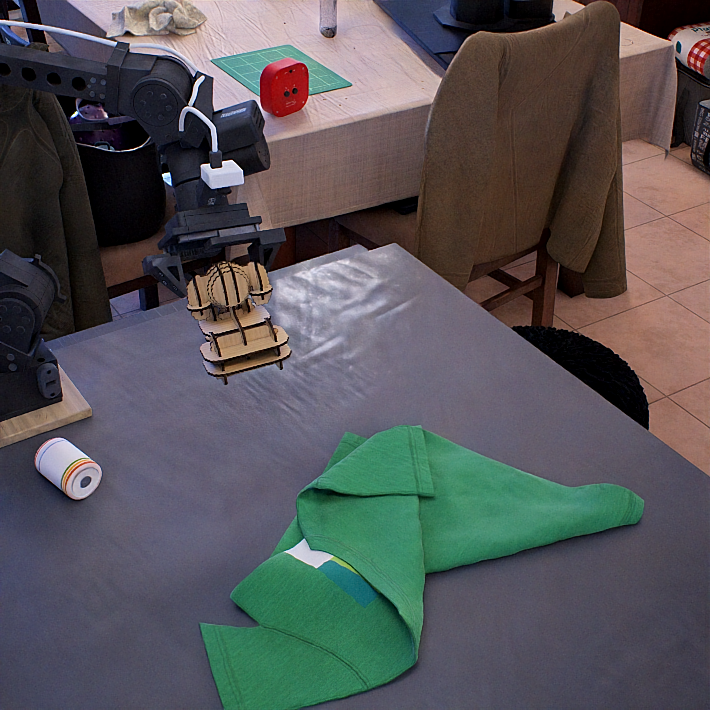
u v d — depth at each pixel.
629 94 2.878
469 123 2.318
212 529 1.313
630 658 1.173
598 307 3.262
